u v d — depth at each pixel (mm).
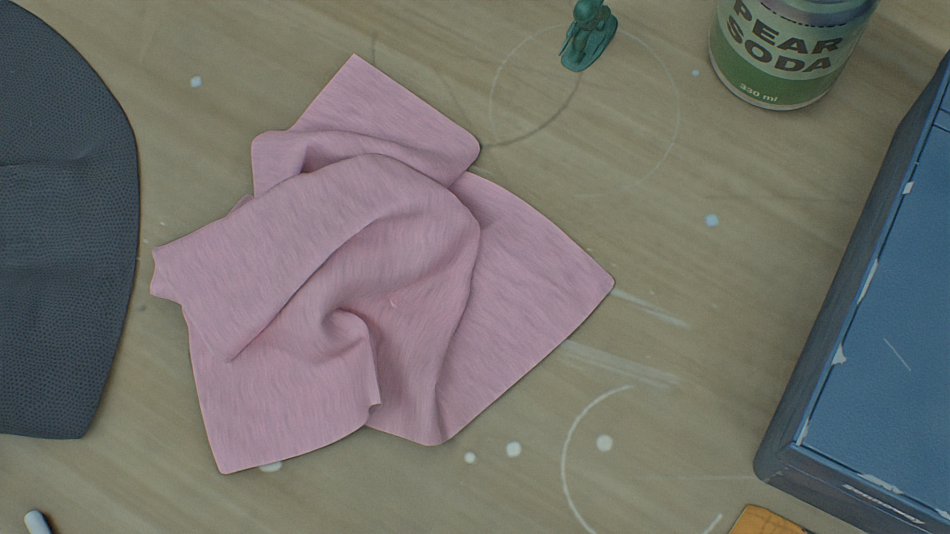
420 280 553
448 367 549
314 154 553
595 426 542
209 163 584
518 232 562
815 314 549
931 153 469
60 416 541
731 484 532
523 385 548
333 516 538
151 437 551
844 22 478
